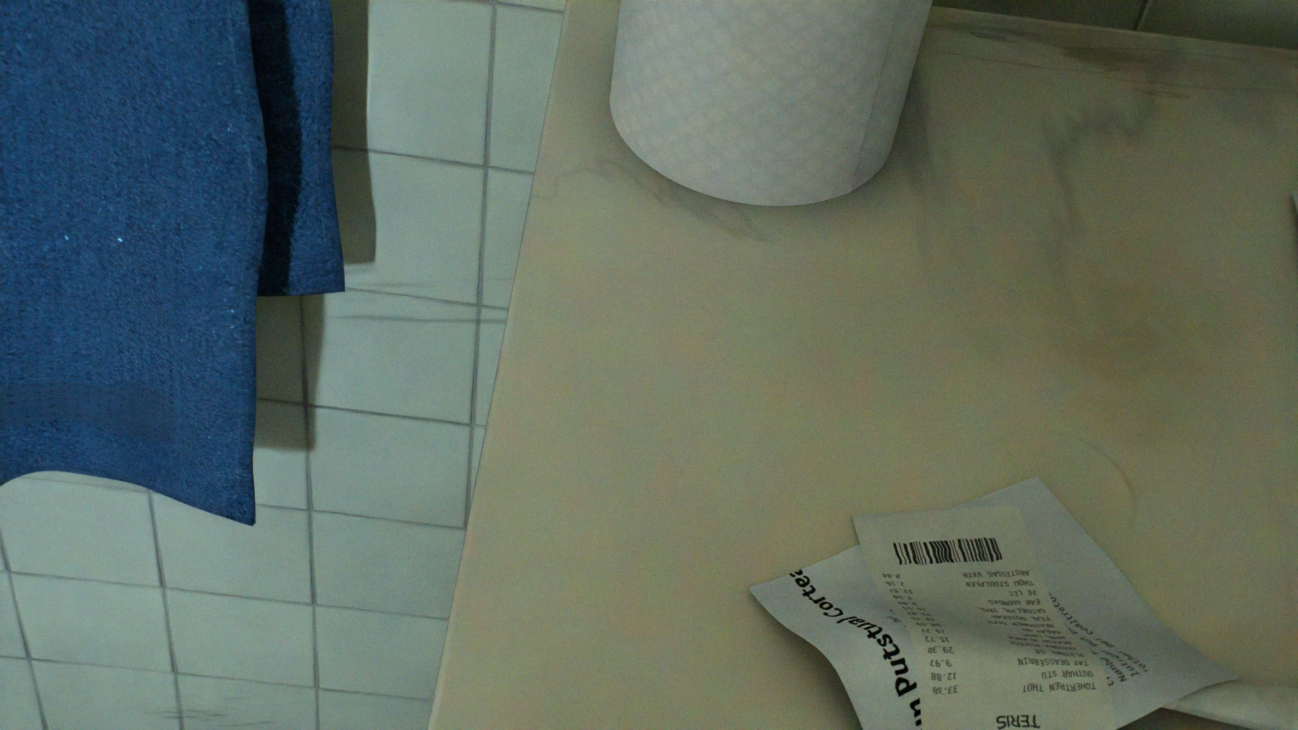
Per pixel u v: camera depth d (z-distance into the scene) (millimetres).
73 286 942
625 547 545
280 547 1211
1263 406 629
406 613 1258
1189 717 526
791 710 509
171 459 1022
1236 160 738
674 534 552
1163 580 563
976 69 766
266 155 843
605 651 516
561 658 512
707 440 583
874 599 538
